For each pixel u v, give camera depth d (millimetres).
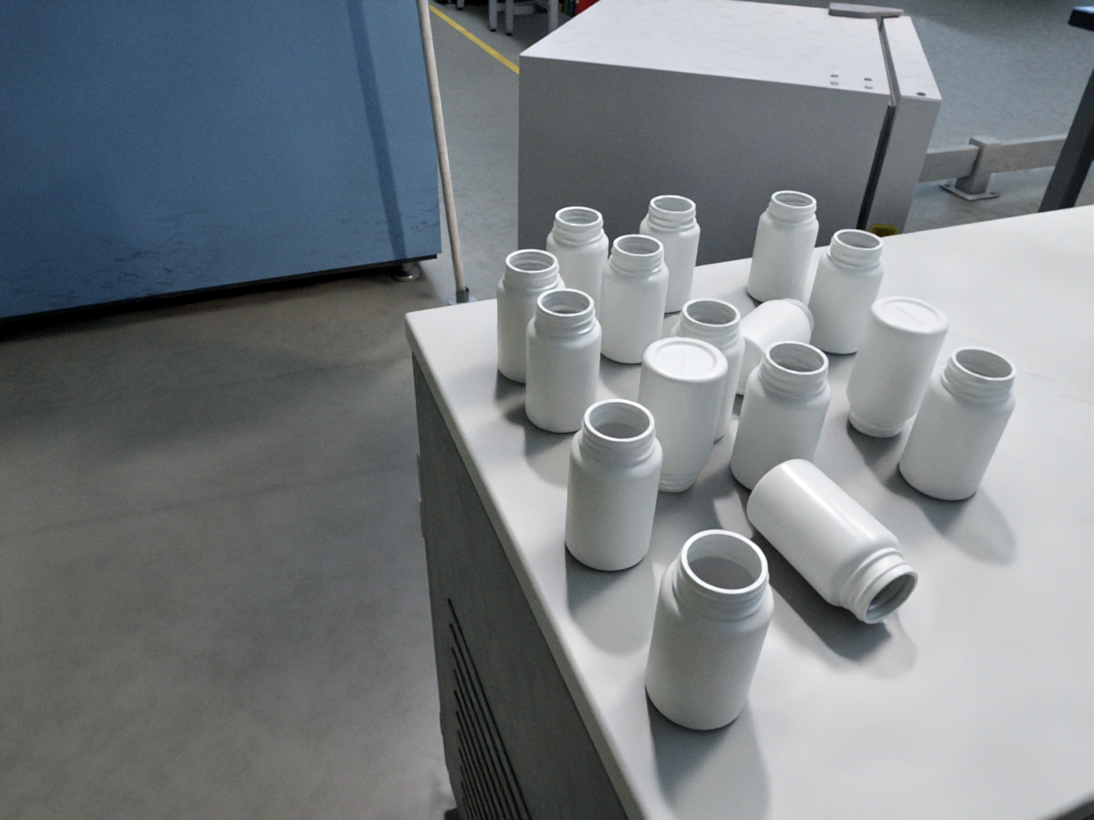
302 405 1783
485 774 701
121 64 1690
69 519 1477
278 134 1887
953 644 397
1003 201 2894
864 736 356
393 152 2010
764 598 324
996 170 2922
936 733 357
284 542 1446
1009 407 446
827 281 589
